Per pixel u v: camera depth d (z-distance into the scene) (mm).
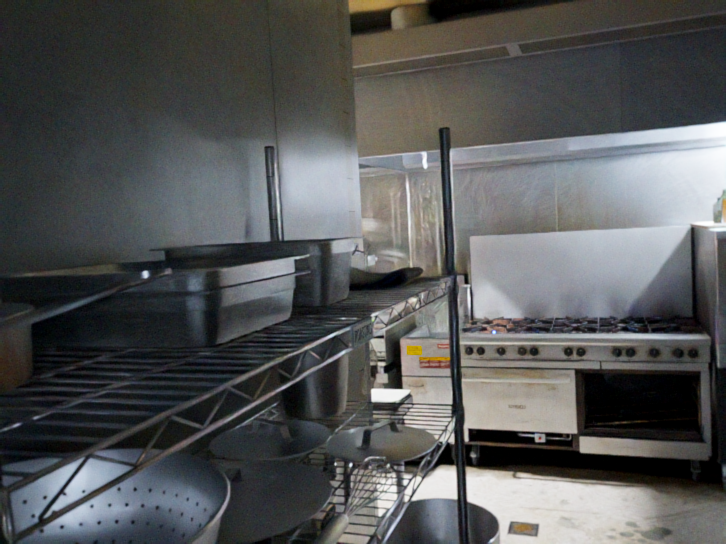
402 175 5313
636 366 4029
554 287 4830
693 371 3963
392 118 3783
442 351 4448
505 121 3578
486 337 4282
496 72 3571
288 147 1750
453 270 1436
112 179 1105
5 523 333
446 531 2099
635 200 4761
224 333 727
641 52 3331
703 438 3945
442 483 4217
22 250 928
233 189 1475
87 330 748
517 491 4032
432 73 3685
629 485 4033
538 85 3506
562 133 3487
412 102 3737
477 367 4363
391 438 1220
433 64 3602
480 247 4982
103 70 1094
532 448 4754
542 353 4210
